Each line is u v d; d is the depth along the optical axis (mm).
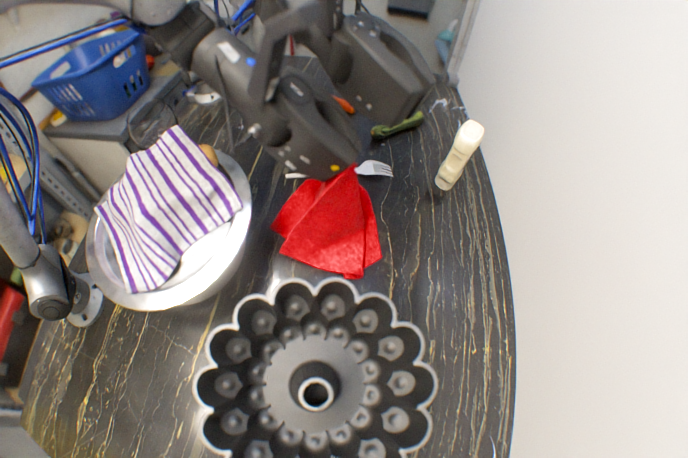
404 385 244
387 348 275
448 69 705
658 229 99
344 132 278
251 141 581
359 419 259
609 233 167
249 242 432
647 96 108
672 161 85
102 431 233
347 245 409
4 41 501
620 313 127
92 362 299
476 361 289
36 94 728
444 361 298
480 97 550
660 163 100
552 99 283
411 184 489
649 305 93
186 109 682
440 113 628
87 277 373
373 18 246
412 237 422
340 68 268
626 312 119
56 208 936
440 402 263
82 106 705
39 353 290
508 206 405
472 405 251
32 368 271
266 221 455
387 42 246
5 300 528
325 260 401
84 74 545
